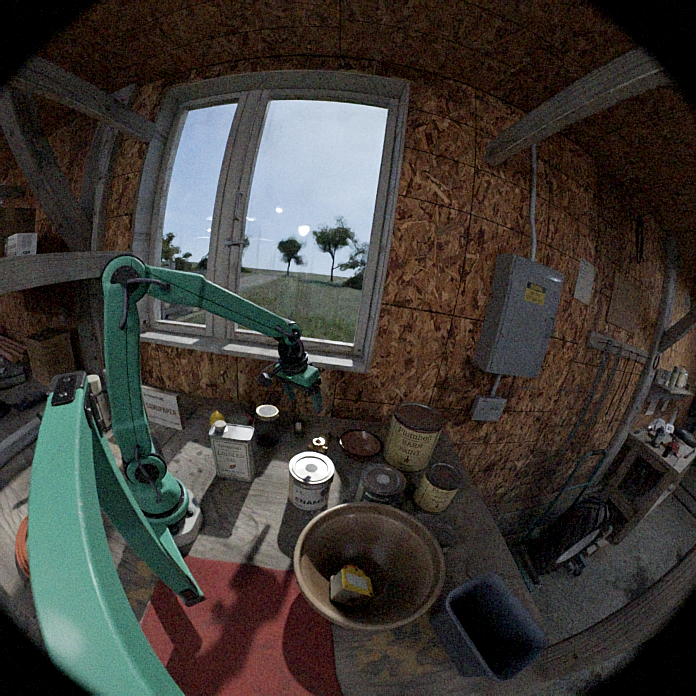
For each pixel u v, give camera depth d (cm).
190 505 44.5
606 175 62.6
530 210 73.4
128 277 24.7
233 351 91.9
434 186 74.1
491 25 22.0
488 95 57.9
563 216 73.8
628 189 63.1
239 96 67.9
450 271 83.9
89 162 55.5
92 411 12.1
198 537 40.6
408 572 36.9
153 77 47.7
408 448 70.5
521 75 38.9
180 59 42.6
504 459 113.5
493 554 42.1
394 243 81.2
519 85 44.7
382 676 16.6
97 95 26.0
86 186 61.3
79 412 9.1
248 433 59.7
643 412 112.8
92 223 67.8
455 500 62.2
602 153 53.4
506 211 75.6
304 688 13.7
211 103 68.9
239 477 60.7
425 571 34.4
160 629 17.0
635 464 135.0
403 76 58.0
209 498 52.4
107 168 61.2
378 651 22.0
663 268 74.3
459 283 85.2
